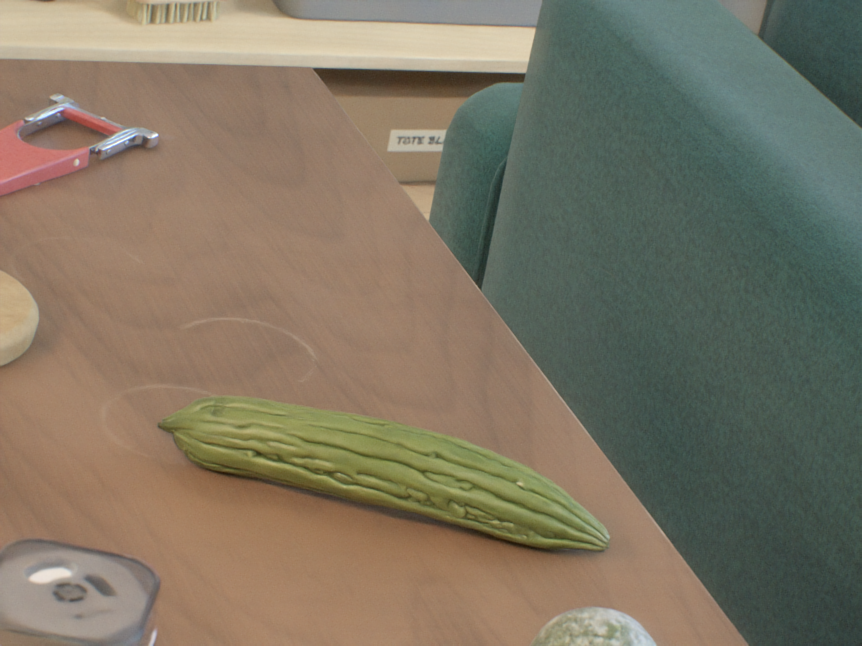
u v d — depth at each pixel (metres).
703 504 1.688
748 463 1.634
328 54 3.157
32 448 1.098
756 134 1.679
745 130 1.685
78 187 1.334
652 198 1.754
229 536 1.064
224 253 1.296
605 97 1.824
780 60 1.813
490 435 1.177
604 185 1.820
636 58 1.802
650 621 1.062
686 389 1.712
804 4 1.896
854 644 1.517
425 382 1.212
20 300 1.176
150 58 3.076
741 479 1.642
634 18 1.838
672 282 1.724
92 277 1.247
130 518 1.063
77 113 1.397
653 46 1.799
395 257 1.326
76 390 1.148
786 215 1.608
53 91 1.438
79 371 1.164
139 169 1.367
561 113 1.887
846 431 1.524
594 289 1.828
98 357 1.178
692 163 1.704
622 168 1.796
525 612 1.052
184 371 1.181
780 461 1.595
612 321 1.800
